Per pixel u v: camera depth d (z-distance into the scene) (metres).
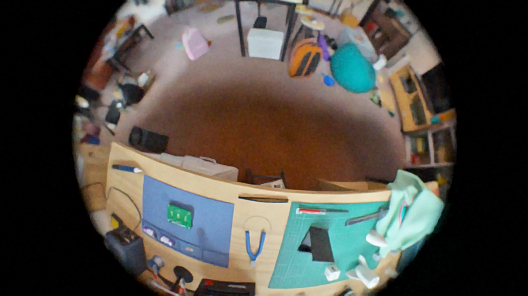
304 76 1.169
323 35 1.405
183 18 1.593
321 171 0.992
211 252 0.190
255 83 1.168
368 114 1.162
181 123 1.041
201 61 1.234
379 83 1.324
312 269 0.188
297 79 1.205
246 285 0.163
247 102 1.113
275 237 0.216
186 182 0.235
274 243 0.212
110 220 0.167
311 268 0.189
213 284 0.152
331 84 1.193
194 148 0.992
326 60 1.282
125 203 0.198
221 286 0.151
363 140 1.080
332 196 0.241
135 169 0.215
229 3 1.733
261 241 0.205
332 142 1.059
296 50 0.863
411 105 0.930
